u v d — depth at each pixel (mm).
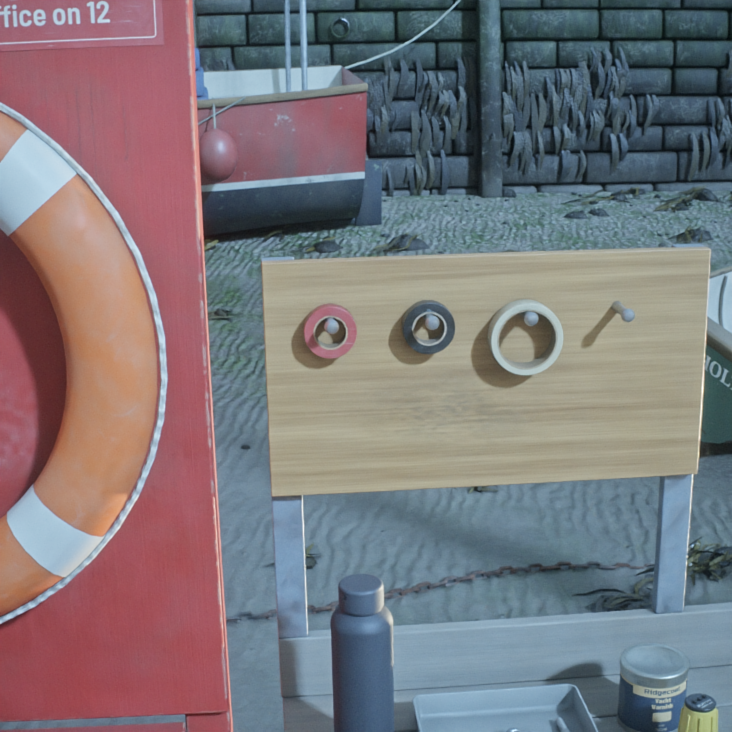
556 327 1462
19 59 1317
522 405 1517
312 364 1478
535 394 1514
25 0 1300
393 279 1458
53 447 1444
